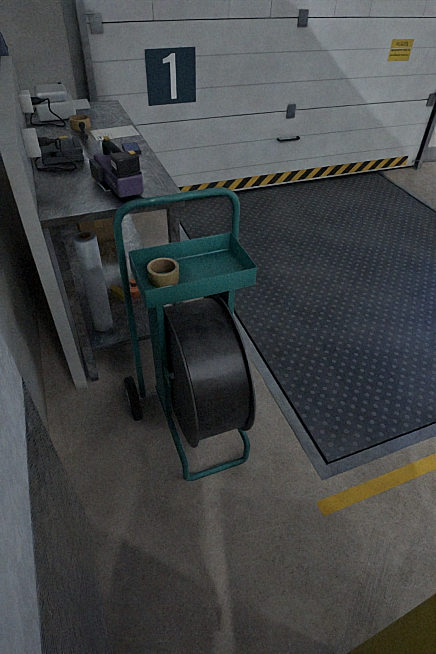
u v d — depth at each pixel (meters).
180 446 1.649
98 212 1.483
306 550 1.520
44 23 2.424
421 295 2.625
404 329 2.393
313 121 3.387
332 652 1.296
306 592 1.420
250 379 1.363
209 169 3.338
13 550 0.610
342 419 1.940
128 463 1.753
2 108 1.488
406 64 3.345
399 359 2.223
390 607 1.390
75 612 0.912
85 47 2.475
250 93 3.059
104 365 2.141
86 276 1.779
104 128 2.092
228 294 1.428
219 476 1.722
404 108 3.612
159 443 1.826
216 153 3.271
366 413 1.967
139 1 2.458
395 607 1.390
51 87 2.144
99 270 1.785
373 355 2.239
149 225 3.151
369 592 1.423
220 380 1.344
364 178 3.868
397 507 1.643
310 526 1.584
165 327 1.474
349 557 1.505
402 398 2.035
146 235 3.048
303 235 3.104
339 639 1.322
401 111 3.621
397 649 0.611
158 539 1.536
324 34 2.966
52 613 0.722
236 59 2.870
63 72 2.622
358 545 1.536
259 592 1.417
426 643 0.531
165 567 1.467
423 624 0.547
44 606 0.685
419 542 1.546
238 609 1.379
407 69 3.377
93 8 2.401
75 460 1.756
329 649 1.302
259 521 1.593
